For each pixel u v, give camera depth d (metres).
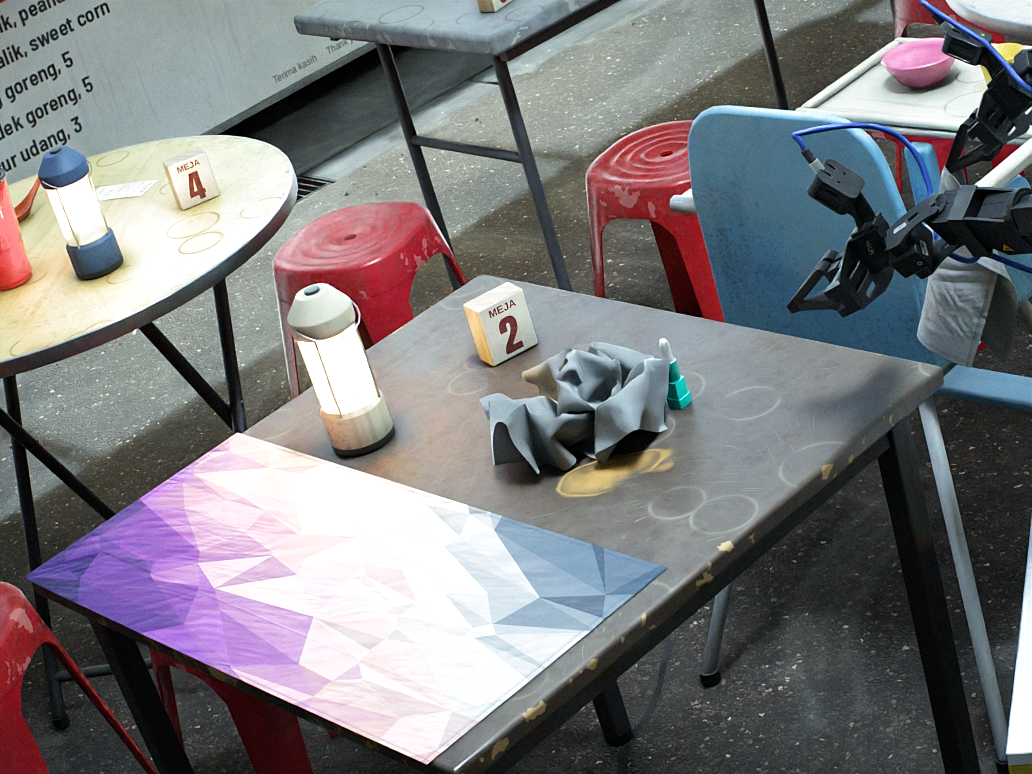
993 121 2.381
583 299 2.705
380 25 3.937
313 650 2.155
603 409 2.304
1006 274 2.497
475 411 2.516
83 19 5.292
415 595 2.198
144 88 5.458
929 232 2.192
